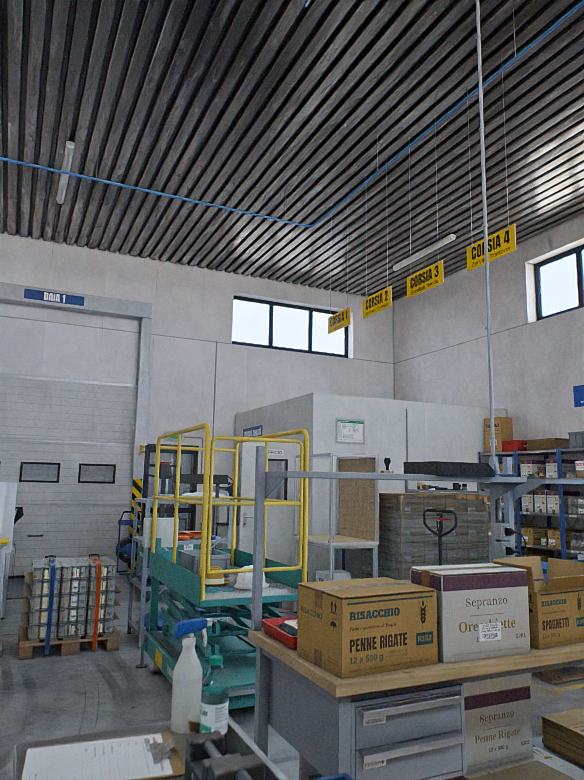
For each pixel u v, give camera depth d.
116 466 9.702
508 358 9.568
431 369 11.328
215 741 1.218
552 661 2.216
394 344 12.516
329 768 1.974
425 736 1.996
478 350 10.209
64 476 9.345
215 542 5.684
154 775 1.238
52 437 9.402
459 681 2.082
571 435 7.770
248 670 3.920
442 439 8.896
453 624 2.105
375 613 1.968
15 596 7.488
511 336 9.548
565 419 8.485
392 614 1.999
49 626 4.988
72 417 9.569
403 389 12.094
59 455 9.355
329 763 1.976
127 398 9.981
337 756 1.848
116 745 1.375
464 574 2.383
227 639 4.684
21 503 9.037
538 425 8.912
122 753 1.335
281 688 2.347
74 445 9.470
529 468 8.252
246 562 4.955
